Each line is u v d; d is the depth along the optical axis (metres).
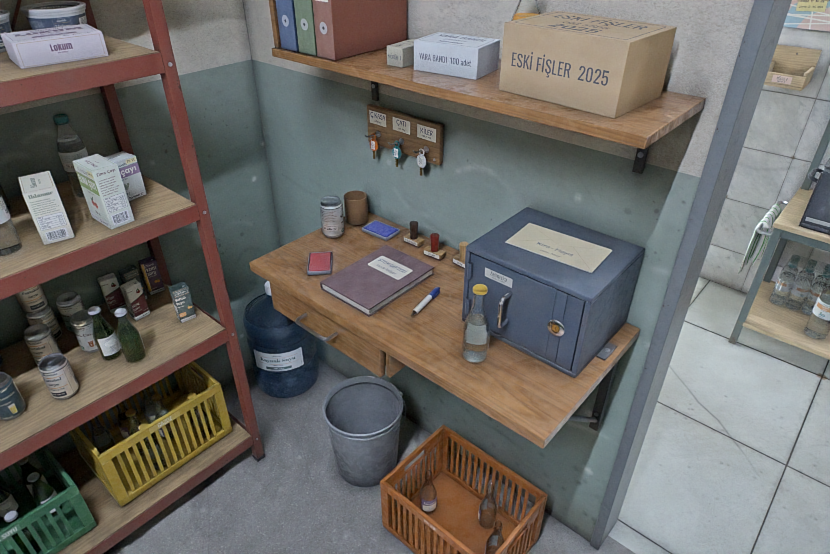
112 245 1.355
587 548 1.784
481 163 1.450
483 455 1.793
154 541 1.810
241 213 2.120
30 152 1.525
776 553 1.767
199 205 1.492
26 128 1.498
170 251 1.954
